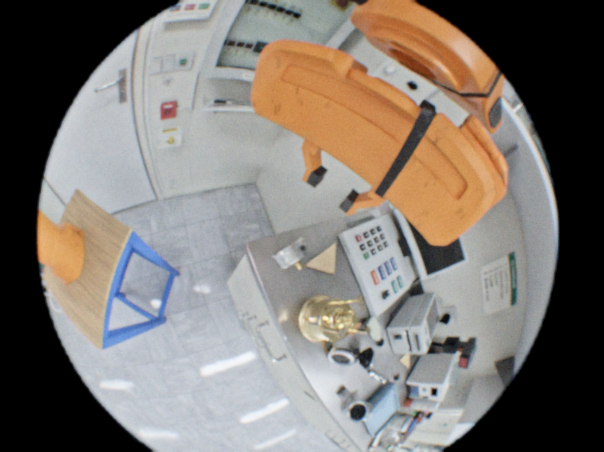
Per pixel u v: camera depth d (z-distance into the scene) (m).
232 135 0.842
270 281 0.296
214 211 1.202
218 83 0.464
